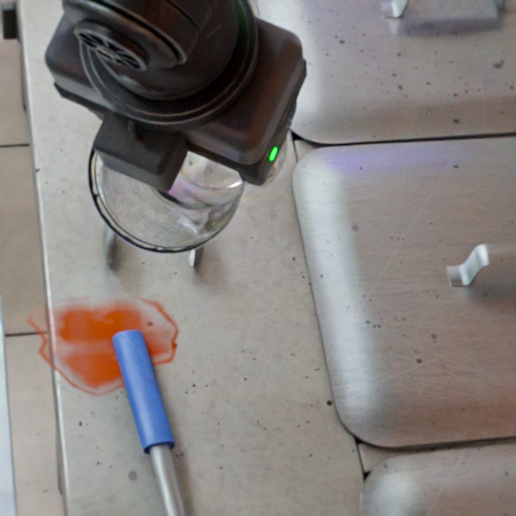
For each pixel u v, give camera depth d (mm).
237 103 591
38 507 1939
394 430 1056
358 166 1176
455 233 1149
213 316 1097
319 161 1180
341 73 1226
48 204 1135
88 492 1010
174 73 543
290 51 595
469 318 1108
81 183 1150
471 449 1055
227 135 591
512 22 1279
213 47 549
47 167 1154
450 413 1064
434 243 1142
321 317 1101
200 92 580
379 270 1123
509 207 1169
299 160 1186
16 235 2165
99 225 1130
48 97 1192
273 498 1023
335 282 1116
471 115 1220
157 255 1121
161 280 1109
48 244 1116
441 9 1278
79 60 597
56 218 1129
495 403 1072
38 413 2013
